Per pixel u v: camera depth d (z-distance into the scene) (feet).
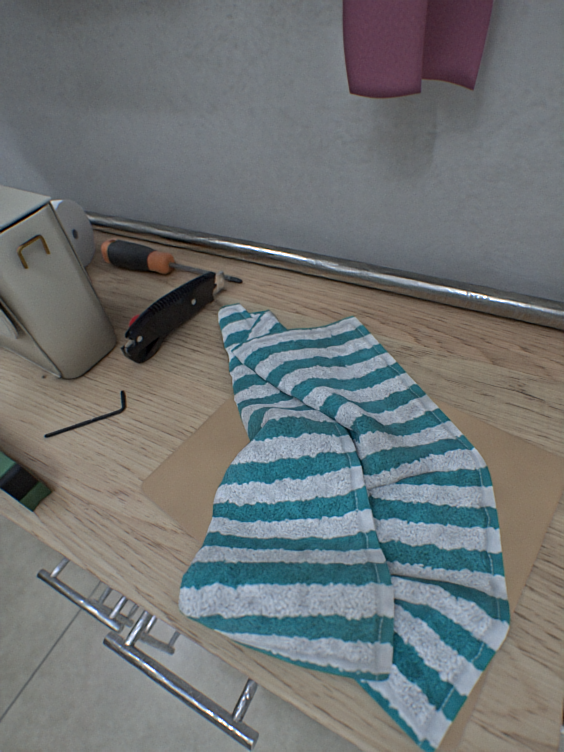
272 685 0.787
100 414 1.278
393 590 0.792
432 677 0.753
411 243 1.457
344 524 0.936
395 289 1.461
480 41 0.905
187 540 0.991
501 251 1.328
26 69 1.693
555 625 0.799
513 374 1.207
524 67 0.987
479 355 1.268
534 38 0.943
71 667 3.132
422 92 1.120
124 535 1.016
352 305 1.482
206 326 1.494
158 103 1.522
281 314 1.492
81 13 1.409
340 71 1.175
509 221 1.252
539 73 0.982
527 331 1.311
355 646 0.766
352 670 0.760
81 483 1.125
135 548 0.991
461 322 1.369
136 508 1.060
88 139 1.812
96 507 1.073
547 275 1.313
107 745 2.804
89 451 1.192
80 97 1.668
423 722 0.713
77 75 1.598
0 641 3.302
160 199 1.871
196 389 1.303
